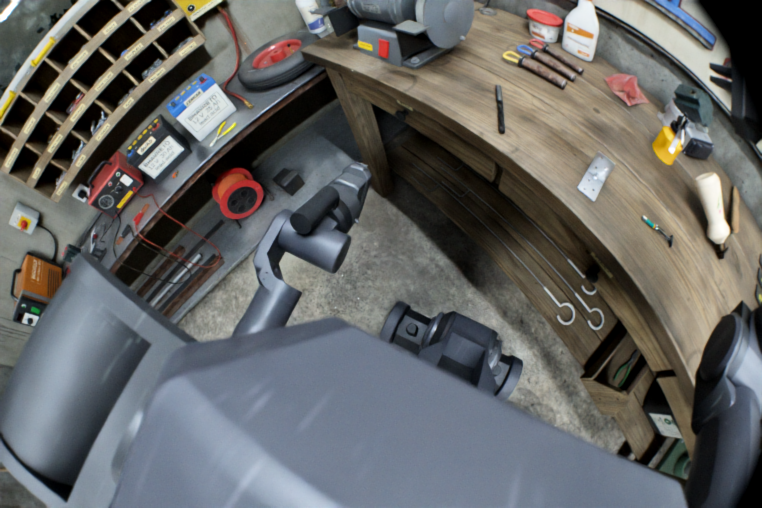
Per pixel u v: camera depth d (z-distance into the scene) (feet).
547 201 1.321
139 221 3.247
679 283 0.760
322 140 5.084
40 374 0.324
